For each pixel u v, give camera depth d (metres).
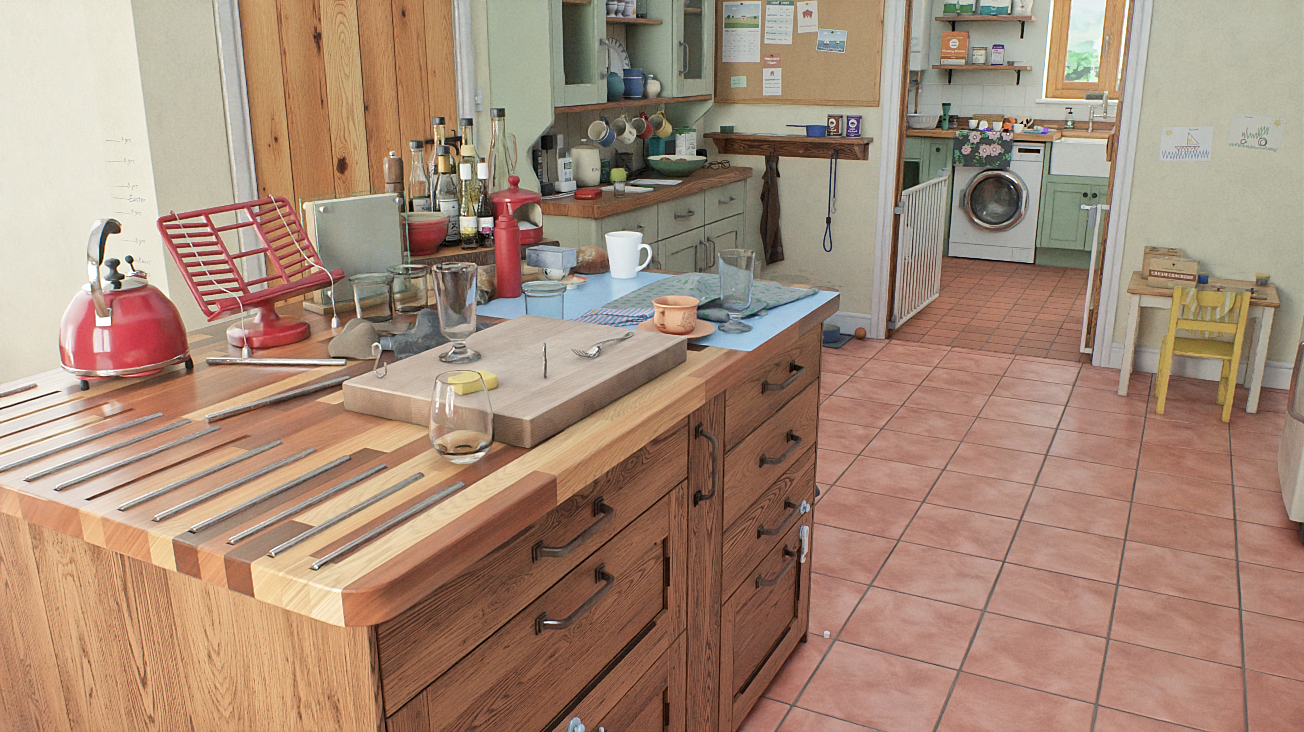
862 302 5.378
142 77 2.553
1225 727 2.247
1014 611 2.738
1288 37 4.210
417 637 1.159
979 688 2.404
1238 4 4.262
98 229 1.620
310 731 1.174
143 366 1.662
